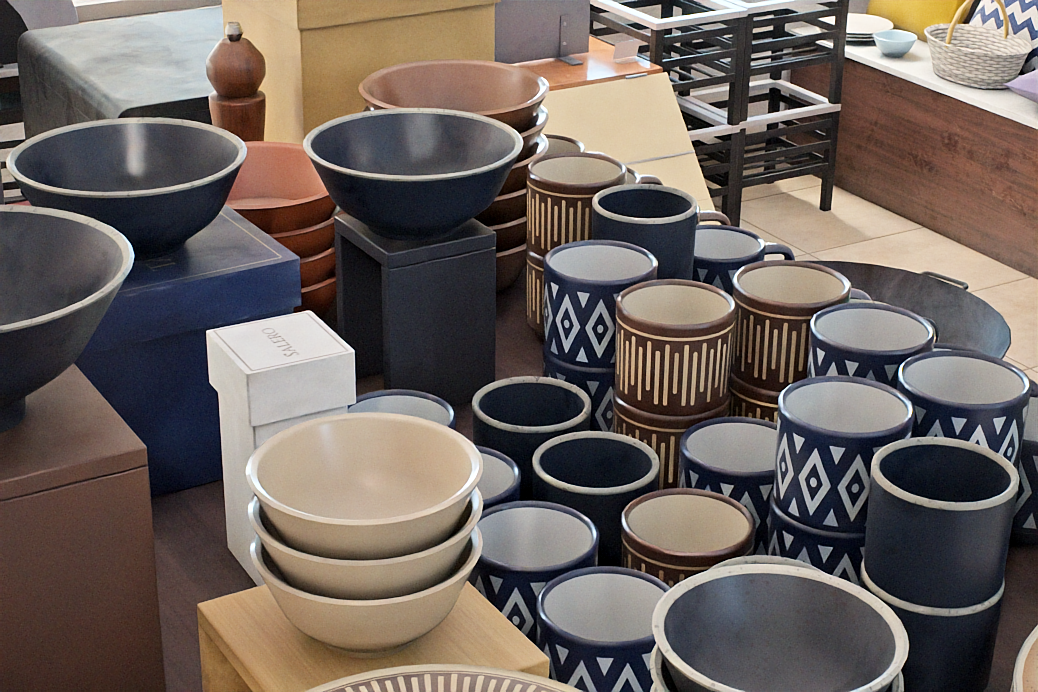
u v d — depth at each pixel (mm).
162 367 1246
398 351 1366
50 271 1058
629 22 5095
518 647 978
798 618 928
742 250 1543
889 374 1176
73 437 1005
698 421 1233
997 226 4809
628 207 1450
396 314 1353
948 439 1062
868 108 5153
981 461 1054
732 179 4907
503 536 1128
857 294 1439
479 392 1259
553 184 1448
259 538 943
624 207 1449
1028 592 1183
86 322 965
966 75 4845
